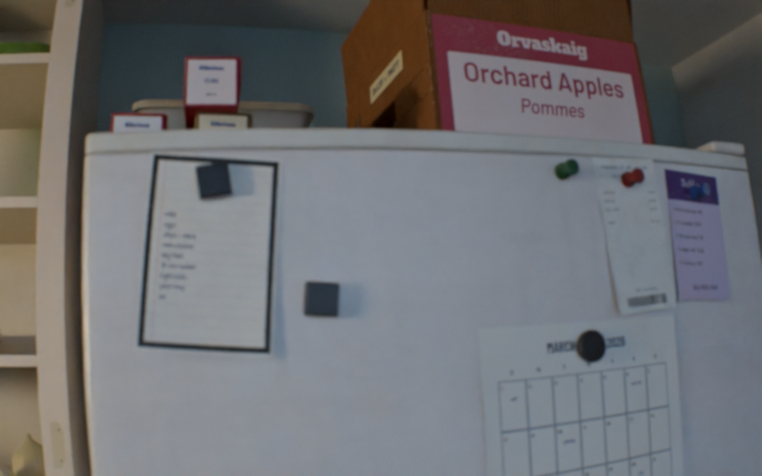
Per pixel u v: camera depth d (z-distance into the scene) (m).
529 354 0.569
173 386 0.490
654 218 0.650
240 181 0.534
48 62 0.914
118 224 0.507
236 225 0.526
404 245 0.557
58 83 0.892
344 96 1.389
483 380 0.549
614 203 0.634
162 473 0.474
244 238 0.525
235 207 0.528
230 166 0.534
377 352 0.533
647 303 0.620
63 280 0.844
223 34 1.334
